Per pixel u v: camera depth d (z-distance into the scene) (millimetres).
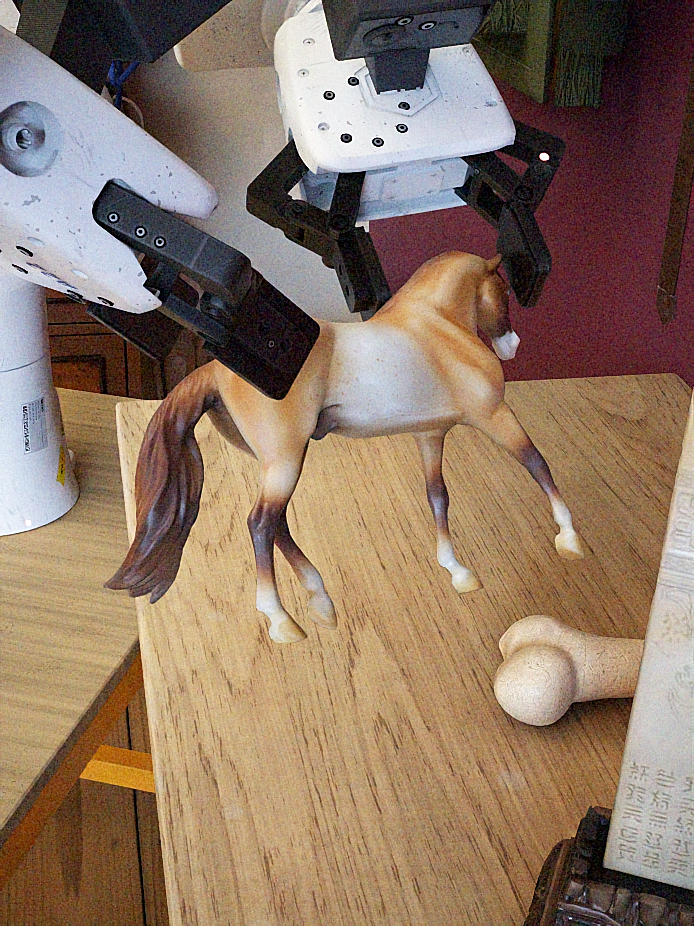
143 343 530
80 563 1108
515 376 1519
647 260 1150
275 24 697
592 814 489
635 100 1155
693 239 1063
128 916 1560
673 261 941
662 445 950
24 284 1085
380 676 698
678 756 442
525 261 623
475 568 795
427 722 665
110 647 1005
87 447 1296
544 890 496
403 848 587
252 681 690
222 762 634
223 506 853
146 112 2073
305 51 650
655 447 947
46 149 400
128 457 909
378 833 595
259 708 671
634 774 451
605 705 682
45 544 1134
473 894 565
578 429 969
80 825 1689
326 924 547
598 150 1242
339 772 630
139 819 1702
